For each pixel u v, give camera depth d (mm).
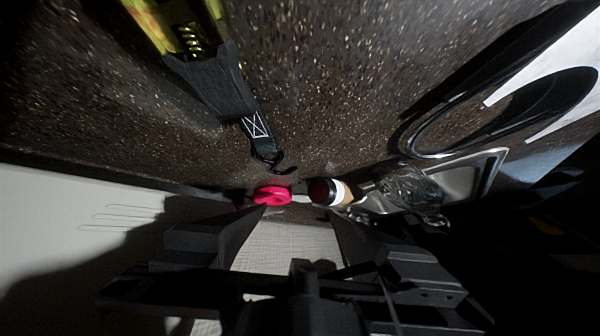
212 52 84
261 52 86
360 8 72
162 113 119
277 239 302
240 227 88
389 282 63
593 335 803
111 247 92
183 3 57
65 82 95
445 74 103
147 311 52
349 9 73
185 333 91
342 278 74
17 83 94
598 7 65
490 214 615
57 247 80
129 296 52
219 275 64
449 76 104
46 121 120
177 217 126
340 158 191
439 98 119
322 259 353
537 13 77
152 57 86
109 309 51
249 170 206
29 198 84
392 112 129
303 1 70
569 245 357
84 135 135
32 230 78
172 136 142
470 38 85
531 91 118
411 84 108
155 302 51
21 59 84
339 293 57
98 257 87
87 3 67
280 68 94
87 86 98
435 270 64
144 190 123
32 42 77
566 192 1104
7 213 77
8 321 62
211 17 56
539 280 969
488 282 1115
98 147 150
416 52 90
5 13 68
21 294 67
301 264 61
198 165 188
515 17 78
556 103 128
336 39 83
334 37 82
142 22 59
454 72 102
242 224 90
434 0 71
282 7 71
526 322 940
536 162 228
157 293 57
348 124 139
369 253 80
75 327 70
